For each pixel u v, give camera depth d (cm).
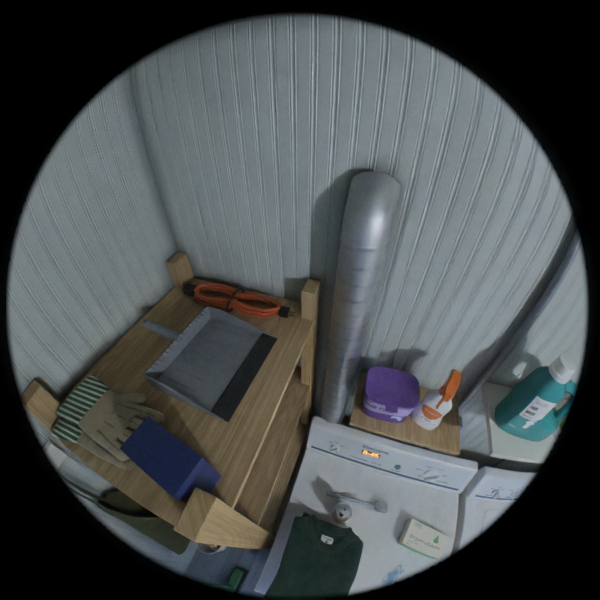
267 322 72.0
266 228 65.6
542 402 49.3
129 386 56.6
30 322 44.2
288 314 72.0
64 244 48.6
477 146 39.2
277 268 73.1
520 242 46.1
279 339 67.3
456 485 90.5
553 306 50.9
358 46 35.5
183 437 48.4
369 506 92.4
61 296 50.3
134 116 55.3
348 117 43.7
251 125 50.2
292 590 64.6
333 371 79.0
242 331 69.0
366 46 35.1
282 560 71.9
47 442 48.8
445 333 67.2
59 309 50.4
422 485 96.6
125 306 68.2
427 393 68.8
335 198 54.6
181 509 38.9
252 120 49.4
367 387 72.8
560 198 37.5
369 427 74.9
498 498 85.2
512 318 57.0
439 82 35.1
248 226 67.1
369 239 47.3
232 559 139.0
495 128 36.1
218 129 52.8
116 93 47.9
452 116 37.8
